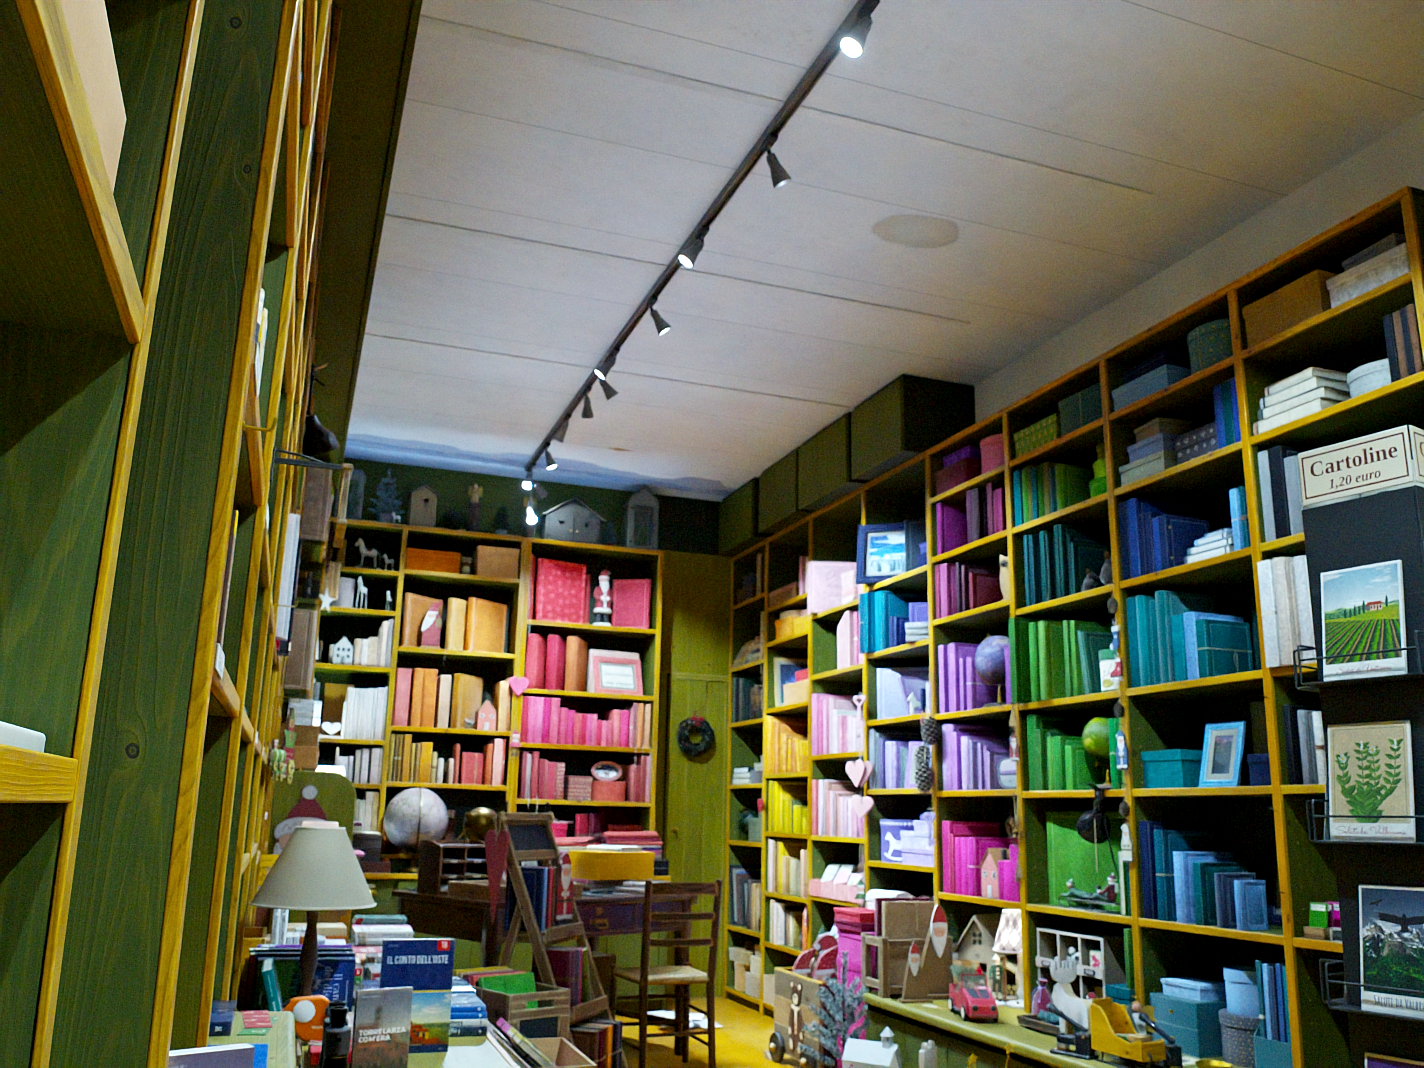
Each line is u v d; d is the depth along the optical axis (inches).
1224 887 142.04
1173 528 158.63
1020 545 192.40
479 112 144.42
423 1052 99.28
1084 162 151.96
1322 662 58.82
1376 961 53.51
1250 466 143.62
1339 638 57.56
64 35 18.79
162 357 38.36
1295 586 136.28
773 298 195.02
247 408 48.08
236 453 38.54
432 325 209.16
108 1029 33.65
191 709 36.33
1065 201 161.77
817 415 251.44
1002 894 185.21
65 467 28.61
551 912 171.32
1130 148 148.40
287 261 67.40
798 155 152.36
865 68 134.05
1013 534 192.39
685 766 303.08
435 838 258.44
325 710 273.73
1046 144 148.16
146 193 30.76
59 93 19.15
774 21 126.41
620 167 156.26
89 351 29.40
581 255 180.76
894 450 224.68
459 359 224.80
